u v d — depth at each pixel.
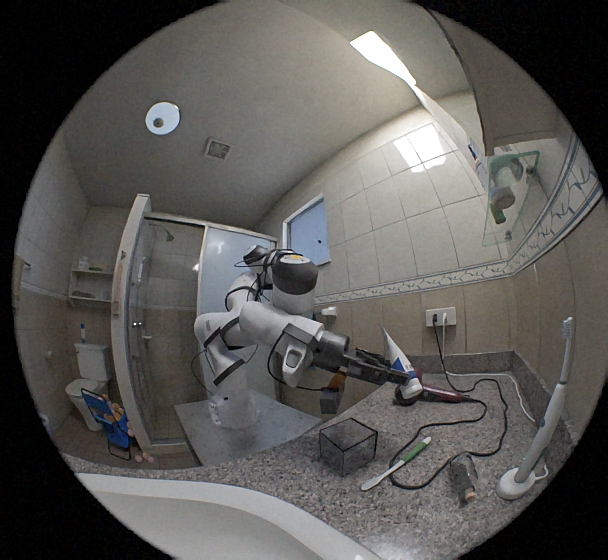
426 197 0.671
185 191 1.330
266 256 0.624
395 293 0.798
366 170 0.943
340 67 0.410
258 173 1.350
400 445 0.239
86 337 0.672
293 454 0.251
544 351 0.137
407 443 0.234
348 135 0.980
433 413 0.319
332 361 0.272
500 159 0.108
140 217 0.792
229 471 0.172
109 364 0.828
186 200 1.474
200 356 1.056
